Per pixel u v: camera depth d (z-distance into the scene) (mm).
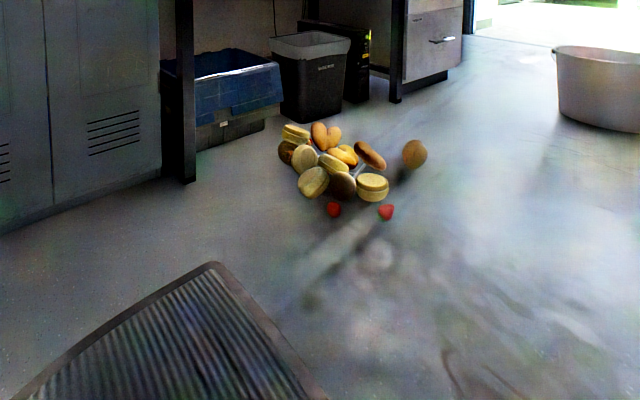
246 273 877
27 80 995
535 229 1035
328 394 671
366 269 888
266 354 710
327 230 1007
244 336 737
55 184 1056
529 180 1235
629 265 986
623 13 4357
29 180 1019
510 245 976
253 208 1093
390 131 1548
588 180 1263
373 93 1954
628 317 873
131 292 837
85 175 1099
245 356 707
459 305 819
